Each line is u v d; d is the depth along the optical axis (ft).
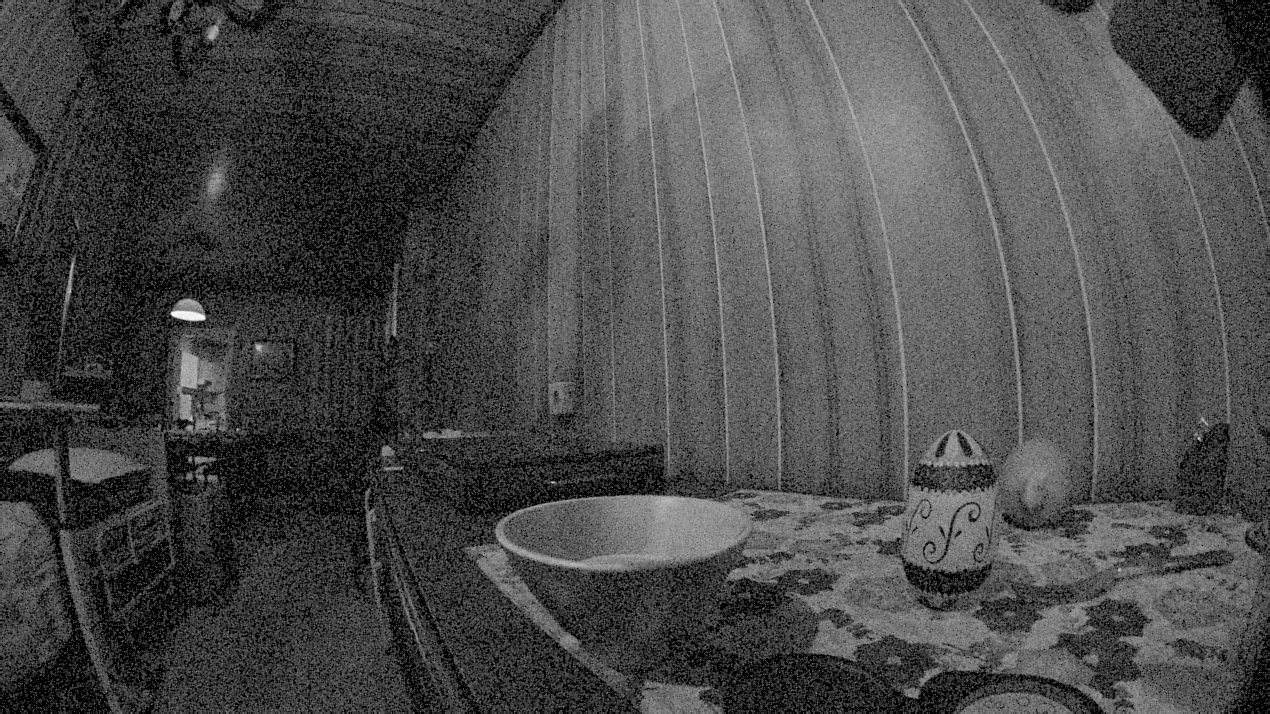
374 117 6.291
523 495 1.681
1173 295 0.368
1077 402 0.759
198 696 2.246
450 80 5.763
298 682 3.353
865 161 1.476
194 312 8.604
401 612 0.781
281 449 13.805
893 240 1.407
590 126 3.527
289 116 5.489
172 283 11.294
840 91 1.523
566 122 3.958
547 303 4.118
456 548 1.125
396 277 10.288
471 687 0.477
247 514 10.043
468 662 0.543
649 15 2.765
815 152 1.694
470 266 6.796
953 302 1.200
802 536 1.067
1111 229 0.582
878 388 1.488
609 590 0.426
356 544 7.800
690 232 2.455
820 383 1.731
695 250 2.421
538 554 0.453
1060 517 0.638
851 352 1.600
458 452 1.837
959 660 0.350
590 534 0.745
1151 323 0.471
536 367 4.293
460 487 1.540
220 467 9.849
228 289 13.507
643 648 0.494
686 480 2.297
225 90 4.118
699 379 2.386
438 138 7.375
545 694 0.475
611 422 3.127
